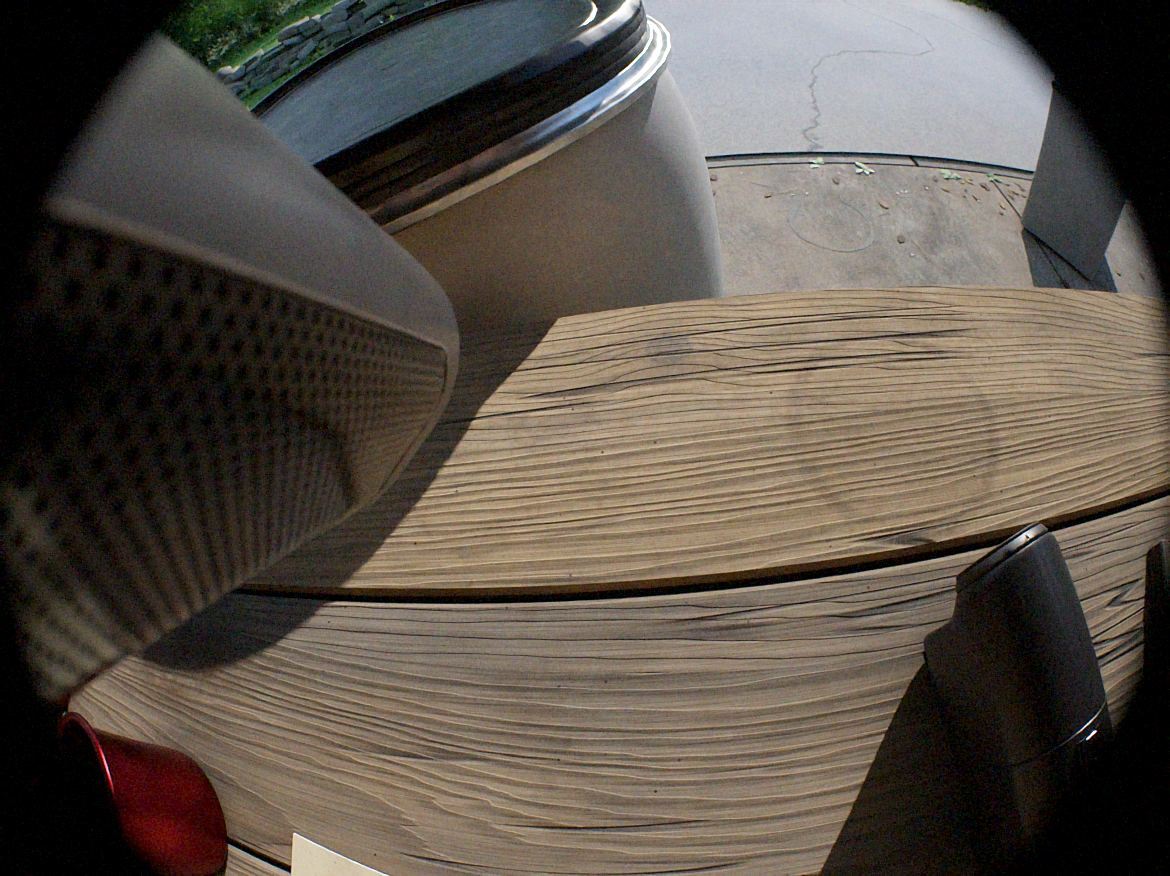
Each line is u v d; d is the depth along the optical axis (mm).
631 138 312
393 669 207
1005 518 177
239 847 175
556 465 236
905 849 129
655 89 326
